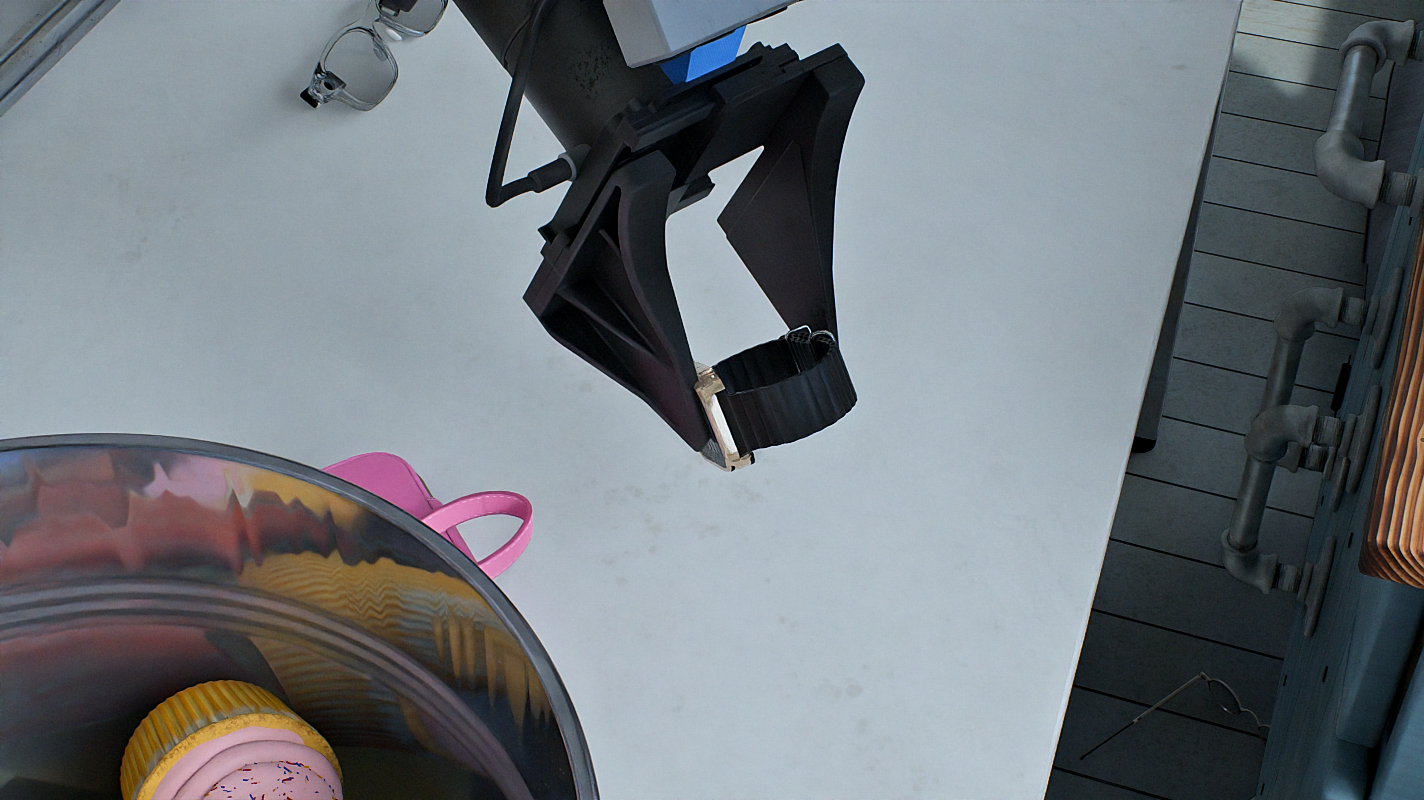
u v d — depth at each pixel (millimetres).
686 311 929
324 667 568
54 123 1056
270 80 1082
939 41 1096
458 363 905
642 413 878
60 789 611
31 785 607
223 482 535
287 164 1023
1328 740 857
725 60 676
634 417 876
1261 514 1182
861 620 786
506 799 527
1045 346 905
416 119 1051
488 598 489
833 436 864
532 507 836
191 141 1041
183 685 590
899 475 846
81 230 986
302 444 868
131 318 934
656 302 681
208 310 937
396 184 1008
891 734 744
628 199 641
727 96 673
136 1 1146
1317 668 1075
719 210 986
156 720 556
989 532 820
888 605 791
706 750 740
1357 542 996
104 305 942
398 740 568
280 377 901
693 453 858
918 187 997
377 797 593
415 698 550
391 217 988
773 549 815
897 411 875
